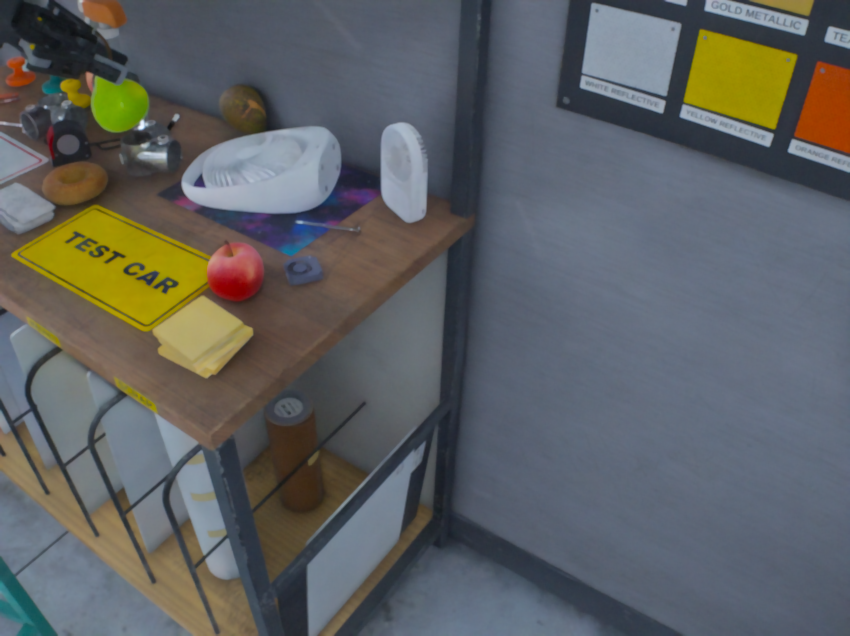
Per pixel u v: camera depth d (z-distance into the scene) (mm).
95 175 1124
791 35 740
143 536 1492
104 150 1255
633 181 964
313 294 960
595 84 906
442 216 1105
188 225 1078
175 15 1297
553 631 1546
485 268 1205
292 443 1479
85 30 774
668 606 1412
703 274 977
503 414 1380
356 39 1097
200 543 1442
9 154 1246
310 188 1073
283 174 1057
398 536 1575
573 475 1360
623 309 1088
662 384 1121
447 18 988
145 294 954
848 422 962
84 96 1391
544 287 1154
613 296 1086
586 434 1280
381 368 1467
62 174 1136
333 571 1299
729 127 836
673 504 1249
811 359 947
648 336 1088
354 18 1077
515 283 1185
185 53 1339
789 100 778
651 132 898
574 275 1107
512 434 1397
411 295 1296
